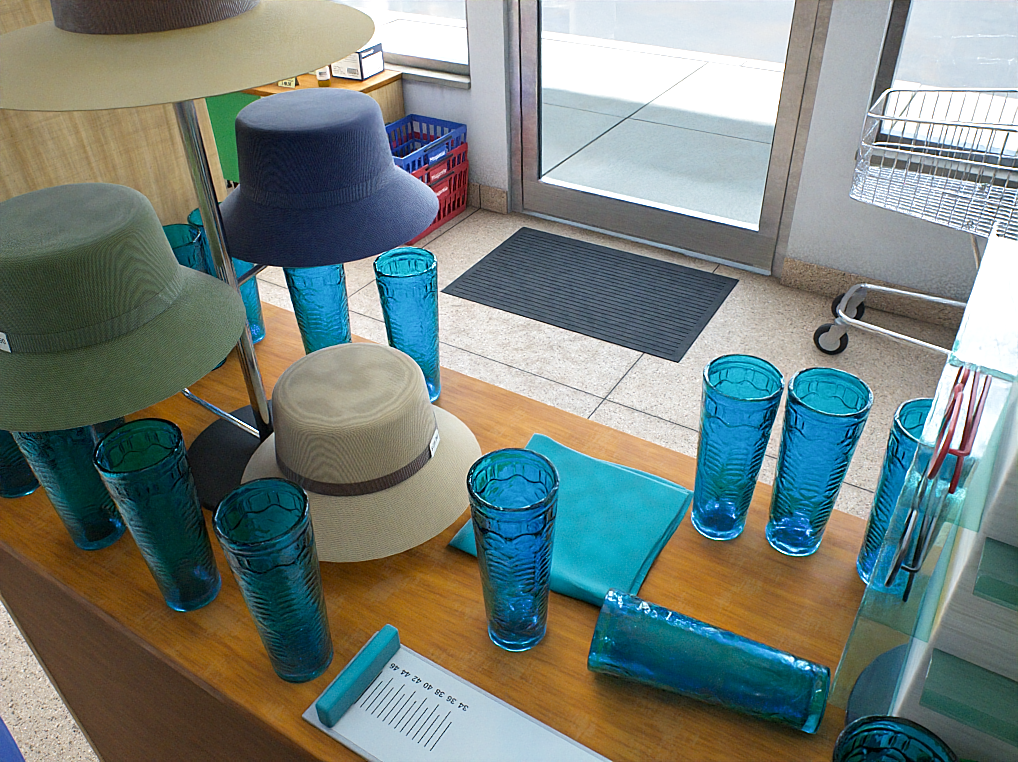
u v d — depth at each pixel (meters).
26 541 0.938
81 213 0.705
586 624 0.831
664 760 0.714
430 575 0.886
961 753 0.594
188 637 0.828
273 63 0.660
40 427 0.671
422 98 3.231
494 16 2.874
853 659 0.789
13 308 0.663
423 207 0.967
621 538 0.915
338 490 0.845
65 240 0.664
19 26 0.916
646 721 0.744
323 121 0.875
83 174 1.036
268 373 1.192
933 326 2.579
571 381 2.393
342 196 0.898
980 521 0.508
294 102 0.929
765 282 2.820
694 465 1.015
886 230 2.530
